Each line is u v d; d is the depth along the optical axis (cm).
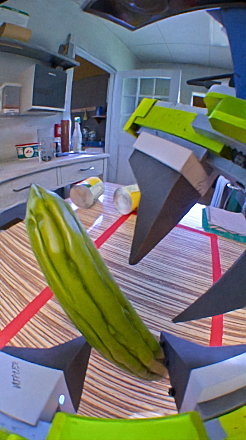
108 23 83.4
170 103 8.2
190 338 15.6
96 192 45.1
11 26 25.5
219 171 6.7
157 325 17.5
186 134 7.3
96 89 247.2
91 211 44.1
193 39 93.5
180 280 24.6
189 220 44.4
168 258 29.4
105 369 12.2
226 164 6.1
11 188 55.9
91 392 9.7
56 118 112.1
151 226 7.9
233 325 16.4
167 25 78.5
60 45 66.3
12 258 24.8
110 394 9.7
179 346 6.6
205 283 23.9
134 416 7.6
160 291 22.5
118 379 11.3
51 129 112.9
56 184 80.4
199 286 23.4
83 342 7.6
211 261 29.0
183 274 25.8
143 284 23.6
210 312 5.4
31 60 62.4
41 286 20.9
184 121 7.4
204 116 5.7
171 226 9.2
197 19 56.2
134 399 9.3
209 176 8.0
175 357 6.0
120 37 113.5
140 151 8.3
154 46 129.1
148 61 178.0
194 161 6.4
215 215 45.6
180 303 20.6
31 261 25.1
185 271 26.5
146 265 27.4
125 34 106.2
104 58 118.4
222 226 39.7
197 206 55.3
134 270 26.1
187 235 37.1
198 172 7.1
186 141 7.2
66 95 107.3
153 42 119.3
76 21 62.4
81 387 5.4
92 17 69.2
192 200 8.6
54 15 44.2
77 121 103.4
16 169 56.6
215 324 17.0
